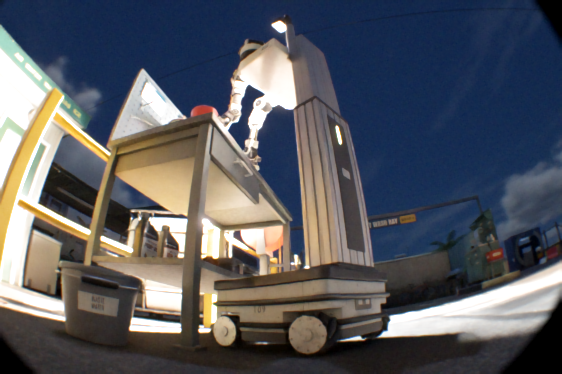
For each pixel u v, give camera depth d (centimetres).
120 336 50.9
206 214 187.4
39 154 290.0
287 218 194.7
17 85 247.0
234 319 77.3
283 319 65.4
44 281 258.9
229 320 77.1
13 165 73.6
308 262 77.7
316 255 76.9
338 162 93.9
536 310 33.2
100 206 101.1
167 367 36.9
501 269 364.2
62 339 37.6
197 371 36.8
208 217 189.2
